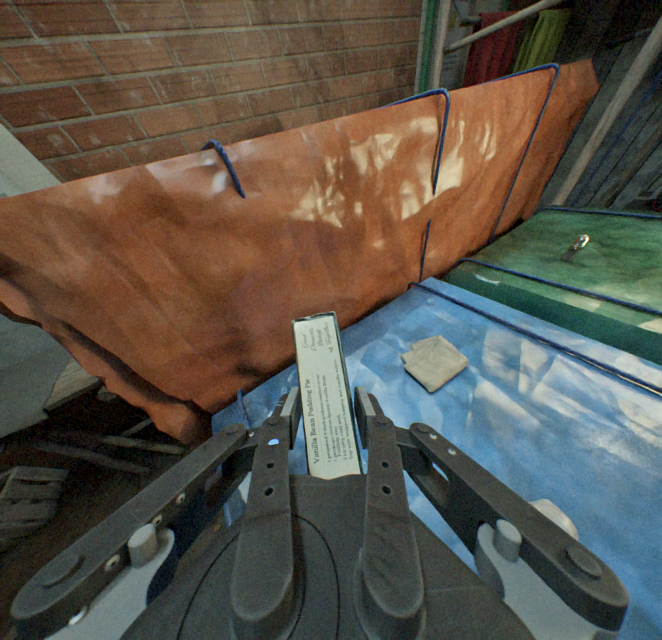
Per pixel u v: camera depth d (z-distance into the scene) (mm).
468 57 1164
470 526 62
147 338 335
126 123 702
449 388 374
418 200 544
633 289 499
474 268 684
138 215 277
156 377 351
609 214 765
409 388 388
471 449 302
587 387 332
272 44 788
